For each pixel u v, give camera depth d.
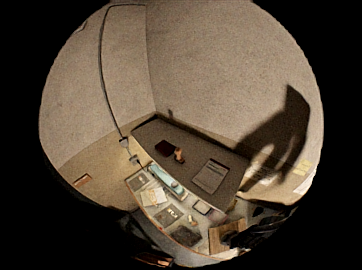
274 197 0.217
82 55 0.164
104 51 0.289
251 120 0.289
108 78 0.413
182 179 0.322
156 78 0.596
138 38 0.412
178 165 0.385
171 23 0.271
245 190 0.429
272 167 0.248
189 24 0.232
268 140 0.250
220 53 0.250
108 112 0.497
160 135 0.594
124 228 0.516
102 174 0.522
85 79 0.277
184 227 0.341
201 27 0.216
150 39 0.432
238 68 0.238
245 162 0.338
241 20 0.092
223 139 0.433
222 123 0.400
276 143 0.220
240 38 0.158
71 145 0.274
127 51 0.417
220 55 0.255
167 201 0.565
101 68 0.340
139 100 0.661
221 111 0.378
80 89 0.272
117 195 0.669
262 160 0.293
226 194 0.236
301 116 0.094
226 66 0.266
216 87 0.343
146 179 0.755
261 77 0.190
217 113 0.398
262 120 0.251
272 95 0.185
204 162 0.385
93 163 0.448
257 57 0.161
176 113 0.615
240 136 0.354
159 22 0.298
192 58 0.343
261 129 0.265
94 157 0.456
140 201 0.542
